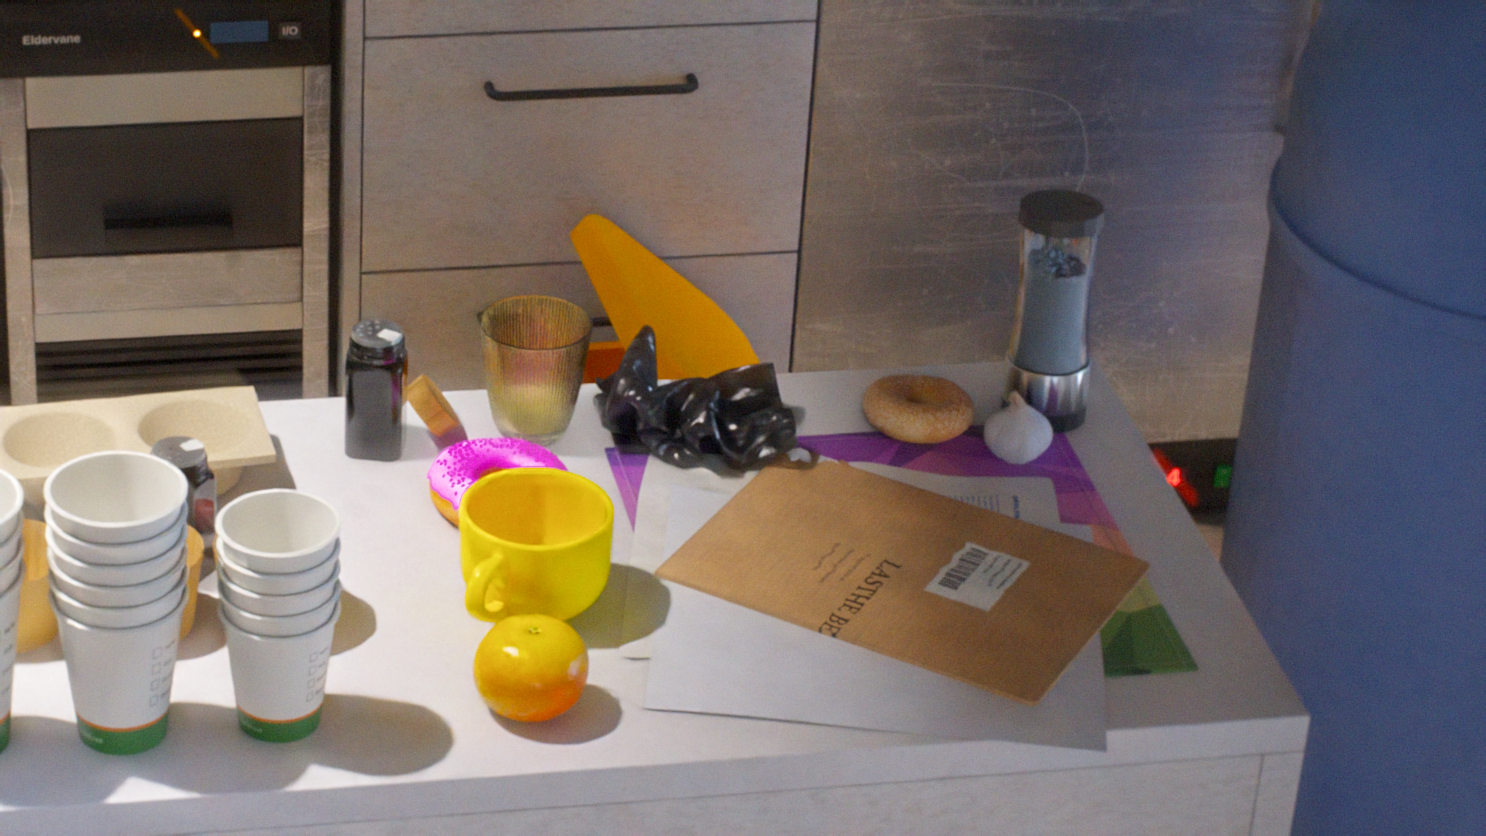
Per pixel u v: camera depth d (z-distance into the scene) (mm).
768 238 4067
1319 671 3535
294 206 3983
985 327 4179
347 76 3882
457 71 3900
